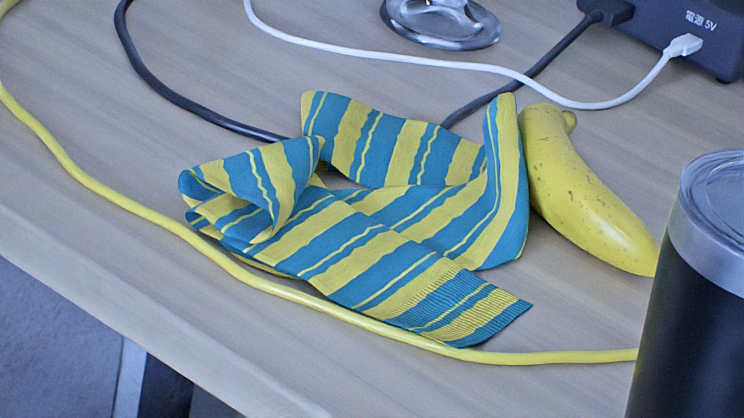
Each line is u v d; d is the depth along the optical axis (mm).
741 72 1218
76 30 1133
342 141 1052
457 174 1065
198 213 976
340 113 1073
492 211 1026
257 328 913
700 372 756
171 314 911
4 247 968
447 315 946
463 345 914
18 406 1868
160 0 1186
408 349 920
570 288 992
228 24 1176
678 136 1157
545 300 978
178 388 1846
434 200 1034
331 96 1091
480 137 1112
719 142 1160
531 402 902
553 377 922
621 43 1253
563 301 980
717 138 1164
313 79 1135
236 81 1116
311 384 883
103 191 982
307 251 967
